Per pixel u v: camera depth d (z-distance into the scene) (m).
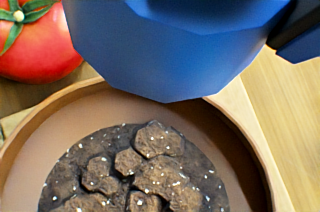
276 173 0.384
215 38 0.094
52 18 0.377
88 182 0.331
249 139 0.312
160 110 0.340
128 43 0.098
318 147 0.415
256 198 0.332
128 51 0.100
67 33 0.381
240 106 0.390
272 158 0.386
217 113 0.330
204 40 0.094
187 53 0.097
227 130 0.336
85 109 0.341
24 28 0.381
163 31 0.093
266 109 0.419
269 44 0.105
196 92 0.110
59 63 0.388
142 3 0.092
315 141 0.415
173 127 0.336
